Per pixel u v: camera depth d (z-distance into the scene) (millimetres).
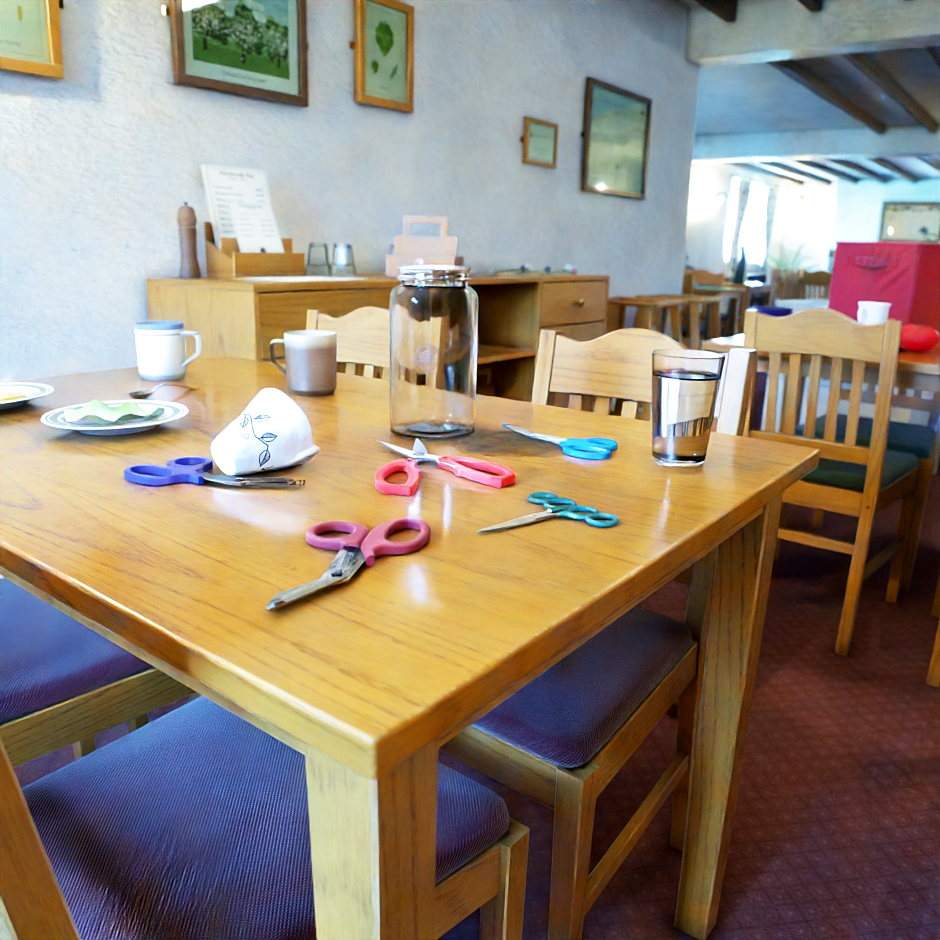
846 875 1288
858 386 1885
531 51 3300
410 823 478
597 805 1451
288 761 811
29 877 433
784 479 886
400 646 479
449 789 791
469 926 1179
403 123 2797
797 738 1666
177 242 2200
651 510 743
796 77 5158
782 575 2521
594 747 904
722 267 11469
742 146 8110
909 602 2337
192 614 513
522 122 3337
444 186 3029
